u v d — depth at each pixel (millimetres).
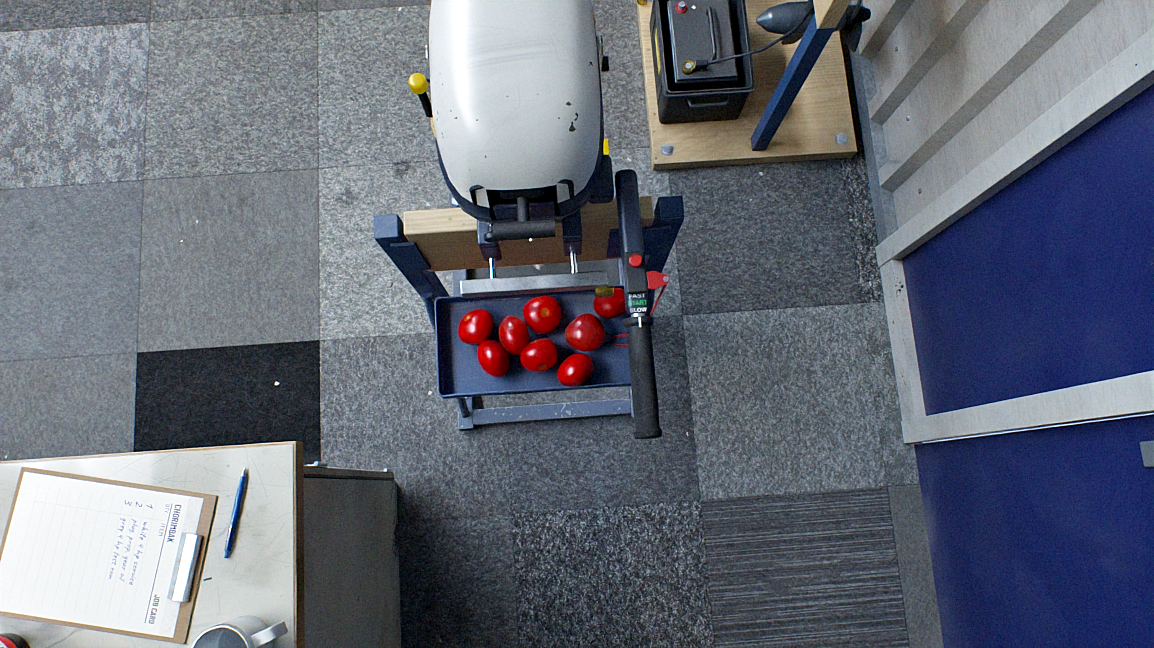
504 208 1141
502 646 2155
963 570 2017
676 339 2322
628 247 1183
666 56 2359
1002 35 1724
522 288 1369
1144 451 1338
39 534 1311
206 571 1307
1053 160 1557
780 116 2164
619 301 1653
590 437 2266
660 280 1165
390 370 2298
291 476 1338
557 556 2201
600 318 1717
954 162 1970
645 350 1153
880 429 2276
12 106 2448
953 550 2064
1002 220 1751
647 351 1153
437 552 2201
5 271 2346
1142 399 1311
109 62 2479
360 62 2485
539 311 1657
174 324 2319
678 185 2415
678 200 1364
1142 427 1350
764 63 2441
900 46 2223
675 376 2301
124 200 2392
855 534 2219
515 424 2271
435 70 1077
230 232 2375
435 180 2412
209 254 2361
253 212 2387
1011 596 1799
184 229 2376
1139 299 1349
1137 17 1326
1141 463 1358
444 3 1082
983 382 1877
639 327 1159
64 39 2493
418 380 2293
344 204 2395
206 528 1316
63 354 2300
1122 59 1303
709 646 2159
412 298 2340
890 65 2296
